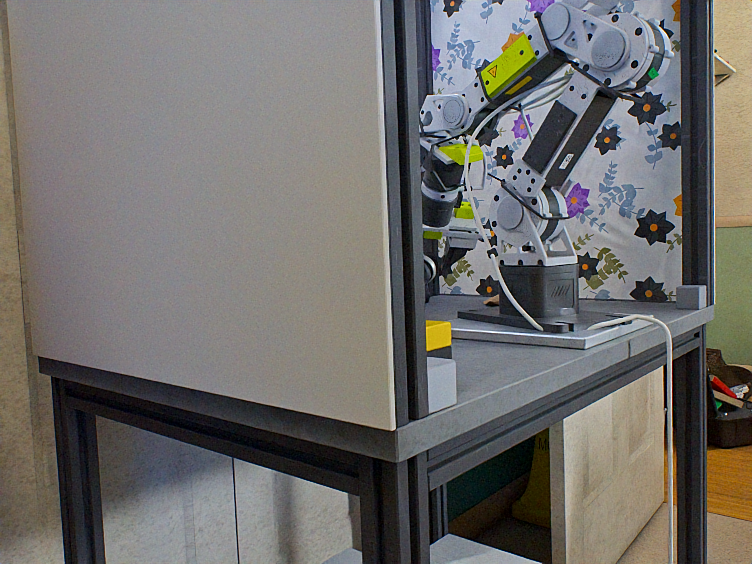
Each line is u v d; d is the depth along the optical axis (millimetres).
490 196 1361
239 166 540
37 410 995
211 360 587
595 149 1209
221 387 580
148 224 638
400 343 460
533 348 754
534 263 843
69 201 745
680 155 1114
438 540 1455
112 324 701
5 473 956
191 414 644
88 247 723
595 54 757
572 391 701
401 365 461
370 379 462
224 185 555
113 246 687
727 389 2804
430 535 1477
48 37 748
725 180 3768
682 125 1072
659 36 744
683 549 1114
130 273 668
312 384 502
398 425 460
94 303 724
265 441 585
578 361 687
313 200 486
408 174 466
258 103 518
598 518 1643
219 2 540
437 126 949
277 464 563
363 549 502
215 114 555
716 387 2801
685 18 1056
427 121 981
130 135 648
